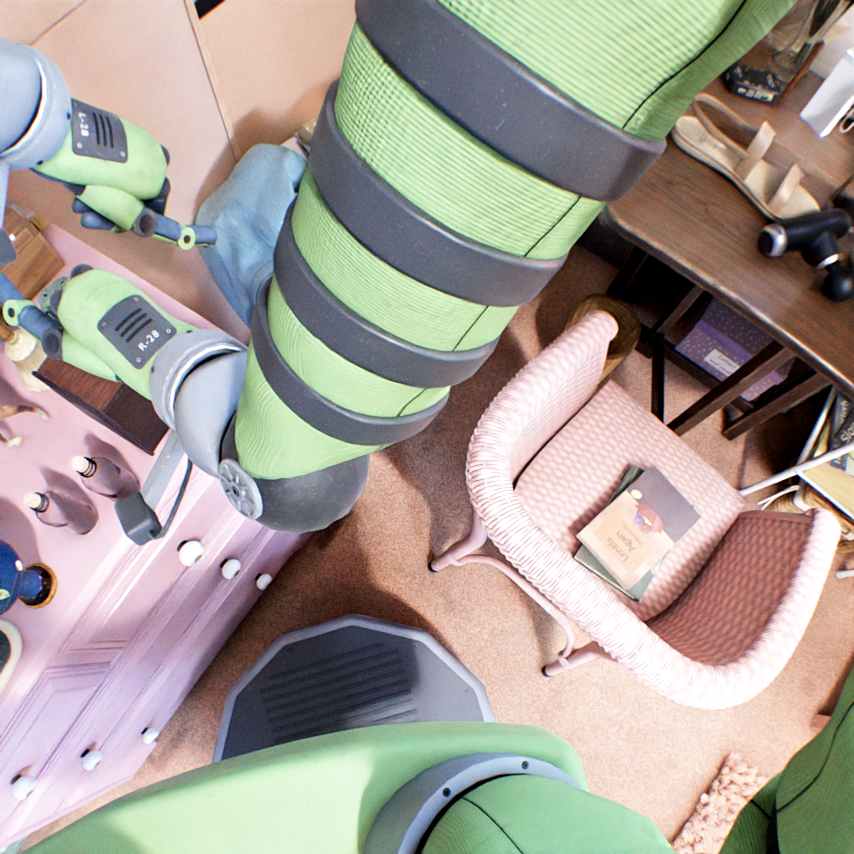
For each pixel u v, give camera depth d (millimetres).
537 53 75
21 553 566
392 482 1370
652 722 1257
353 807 348
